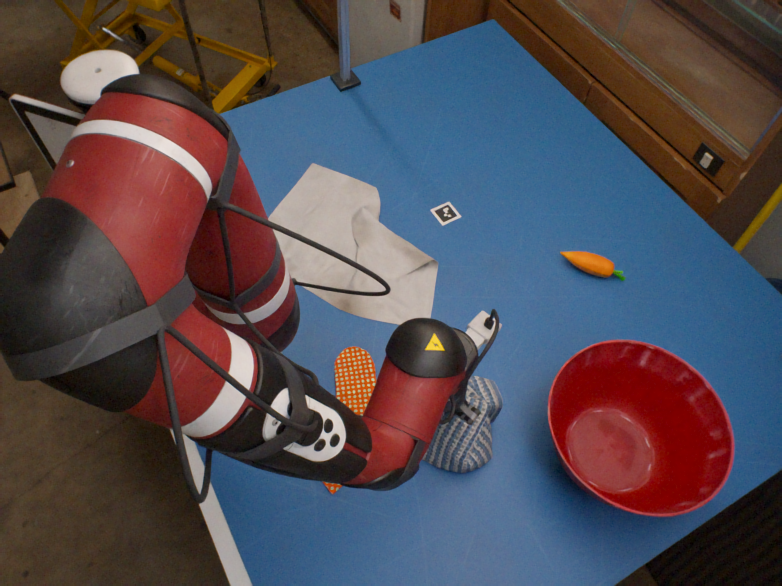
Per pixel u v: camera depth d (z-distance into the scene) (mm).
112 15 2888
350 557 985
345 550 991
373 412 692
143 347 397
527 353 1183
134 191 402
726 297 1258
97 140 410
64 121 719
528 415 1117
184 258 442
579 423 1105
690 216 1370
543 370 1165
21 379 380
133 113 420
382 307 1231
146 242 401
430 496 1038
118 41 2788
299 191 1388
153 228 406
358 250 1289
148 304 400
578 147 1477
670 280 1278
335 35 2777
